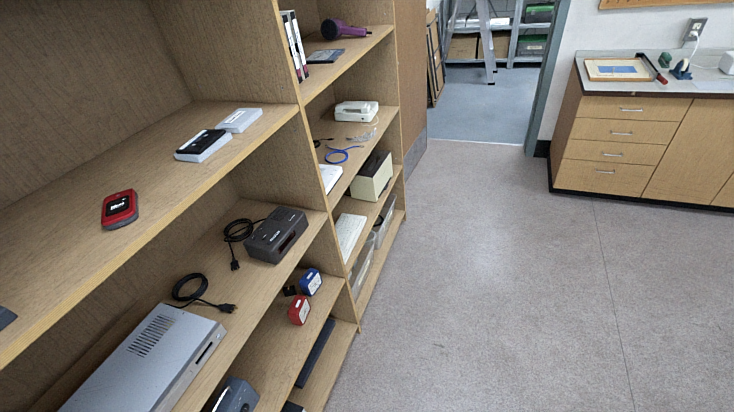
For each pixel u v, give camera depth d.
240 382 0.962
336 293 1.330
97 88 0.769
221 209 1.184
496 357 1.523
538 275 1.836
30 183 0.681
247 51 0.836
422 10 2.216
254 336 1.225
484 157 2.798
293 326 1.238
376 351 1.612
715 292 1.639
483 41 3.715
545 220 2.152
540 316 1.650
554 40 2.153
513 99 3.594
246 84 0.905
